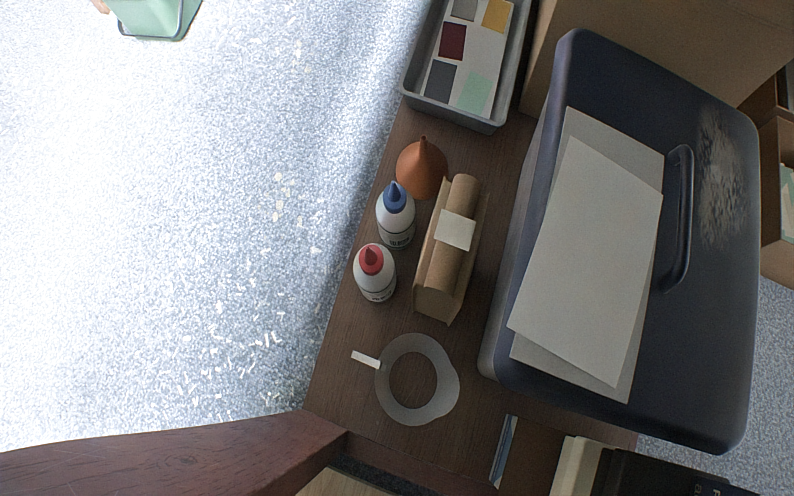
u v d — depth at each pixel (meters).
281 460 0.293
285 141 0.749
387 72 0.780
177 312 0.677
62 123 0.787
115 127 0.775
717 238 0.344
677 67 0.448
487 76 0.686
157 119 0.773
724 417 0.303
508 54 0.708
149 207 0.726
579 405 0.324
